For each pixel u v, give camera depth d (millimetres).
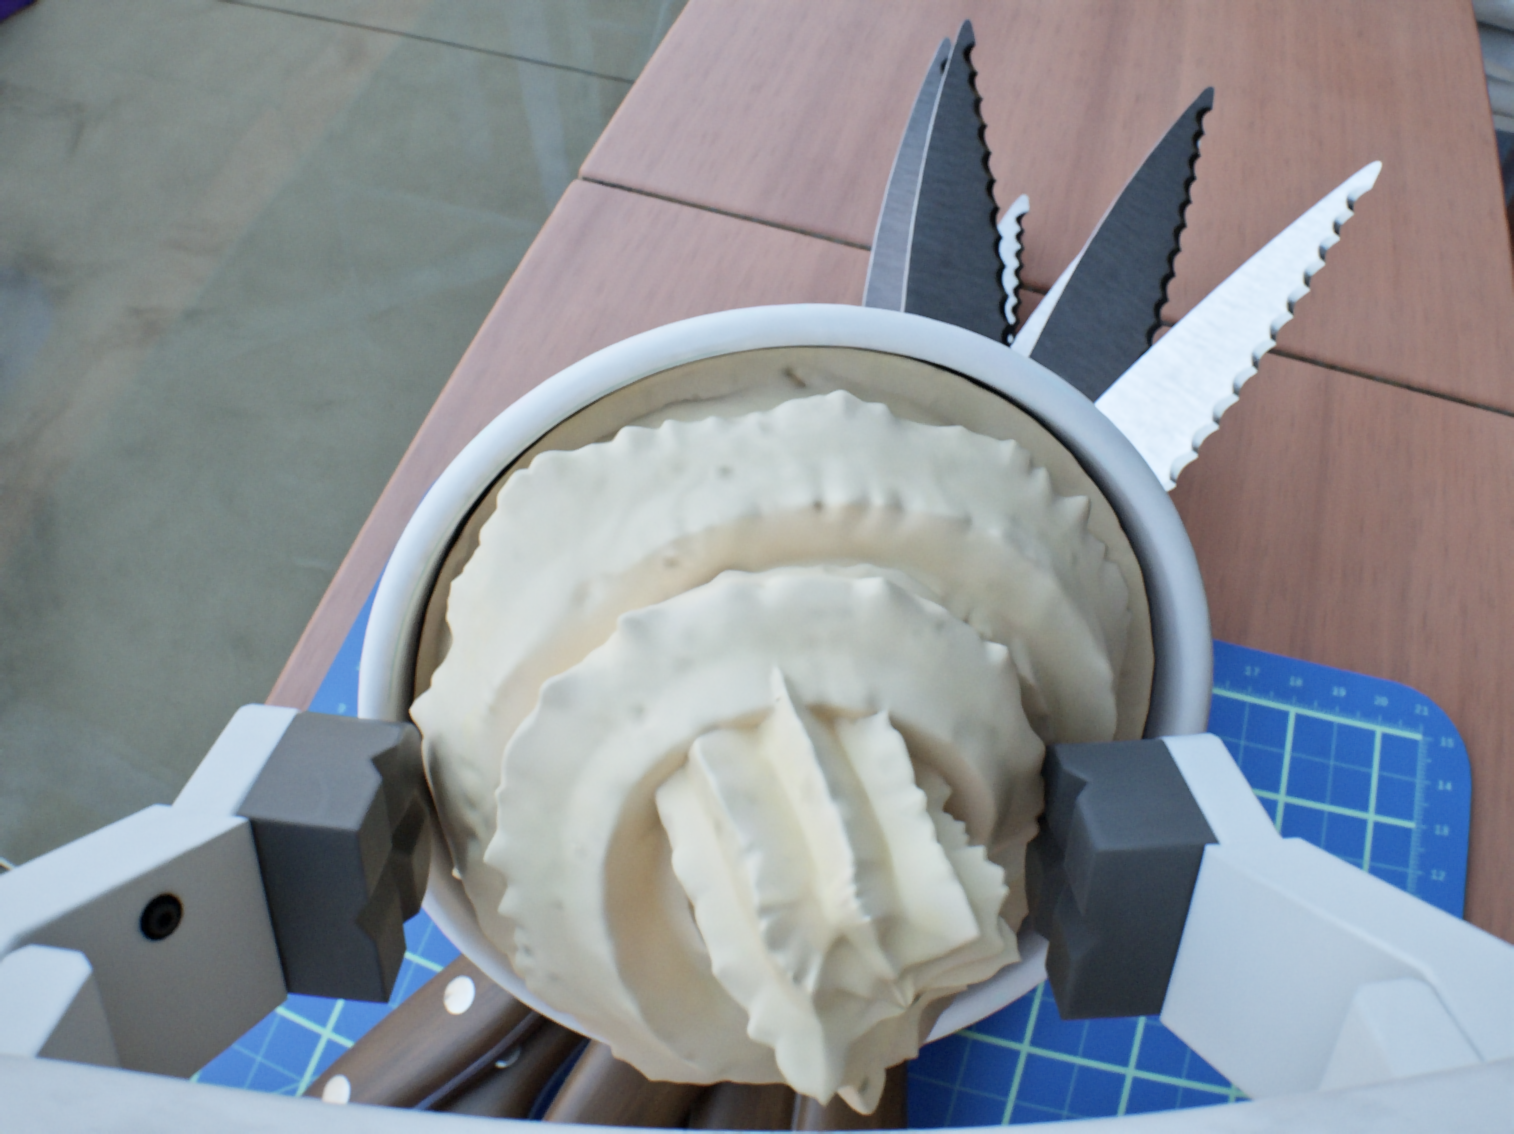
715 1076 81
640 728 80
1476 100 471
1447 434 359
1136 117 450
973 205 295
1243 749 290
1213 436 357
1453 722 297
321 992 79
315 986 79
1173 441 240
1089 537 105
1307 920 72
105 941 63
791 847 73
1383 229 418
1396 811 278
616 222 405
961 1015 111
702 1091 214
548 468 93
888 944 71
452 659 93
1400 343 383
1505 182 977
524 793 81
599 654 83
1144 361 258
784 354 105
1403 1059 56
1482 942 66
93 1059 55
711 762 76
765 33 473
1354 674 303
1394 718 294
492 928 90
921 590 93
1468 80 480
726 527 91
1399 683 305
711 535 91
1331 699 298
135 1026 65
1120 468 105
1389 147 447
